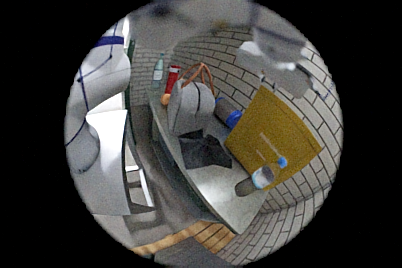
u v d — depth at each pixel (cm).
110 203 10.2
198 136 41.3
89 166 11.6
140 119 129.1
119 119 30.0
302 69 7.7
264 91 25.0
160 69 54.6
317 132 24.9
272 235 22.3
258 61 15.5
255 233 36.4
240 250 24.5
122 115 32.1
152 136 97.2
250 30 34.7
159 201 66.1
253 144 32.4
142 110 144.8
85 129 11.4
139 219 43.2
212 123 54.4
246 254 17.5
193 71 93.4
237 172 35.6
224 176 32.5
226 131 53.7
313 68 16.5
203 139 38.0
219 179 31.0
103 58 8.0
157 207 60.7
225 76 67.3
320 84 16.6
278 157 25.0
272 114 24.9
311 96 24.4
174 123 34.4
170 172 80.9
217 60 67.5
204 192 25.9
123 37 9.3
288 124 21.1
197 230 49.1
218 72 70.9
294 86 12.4
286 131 22.0
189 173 29.3
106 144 20.5
